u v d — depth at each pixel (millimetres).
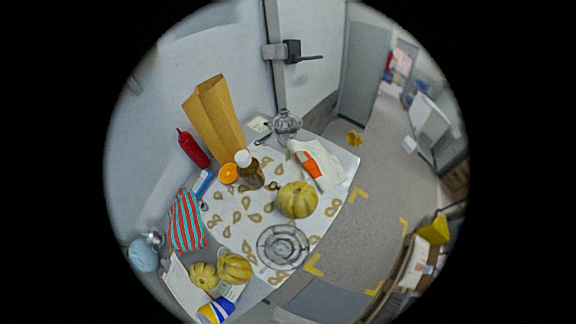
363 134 1477
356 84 1082
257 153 436
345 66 931
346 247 847
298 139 458
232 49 257
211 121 246
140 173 193
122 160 113
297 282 722
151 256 163
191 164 413
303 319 468
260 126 509
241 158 265
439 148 983
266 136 464
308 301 593
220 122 258
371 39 466
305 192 263
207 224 314
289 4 143
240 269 189
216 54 229
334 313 465
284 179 381
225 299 169
